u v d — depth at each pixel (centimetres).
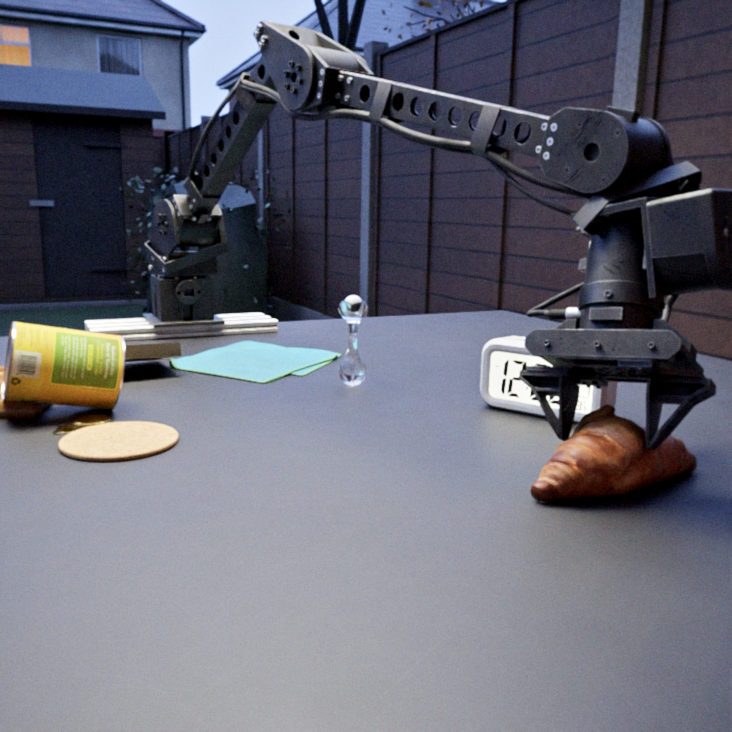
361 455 62.1
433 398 81.1
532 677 33.0
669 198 50.8
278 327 126.6
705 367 99.9
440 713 30.6
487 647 35.2
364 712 30.6
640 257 54.4
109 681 32.2
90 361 70.1
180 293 113.2
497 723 30.0
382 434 68.0
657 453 54.5
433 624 37.1
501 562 43.7
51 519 48.6
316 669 33.3
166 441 63.3
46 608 37.9
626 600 39.7
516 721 30.2
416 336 120.1
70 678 32.4
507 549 45.4
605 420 55.4
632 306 53.8
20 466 58.2
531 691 32.1
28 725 29.5
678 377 51.9
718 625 37.4
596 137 54.5
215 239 114.4
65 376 69.0
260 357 99.2
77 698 31.1
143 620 37.0
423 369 95.6
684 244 50.3
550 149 57.7
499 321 137.7
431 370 95.1
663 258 51.8
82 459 59.6
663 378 52.5
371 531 47.6
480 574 42.3
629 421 55.0
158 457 60.8
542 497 52.3
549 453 63.5
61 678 32.4
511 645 35.4
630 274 54.2
